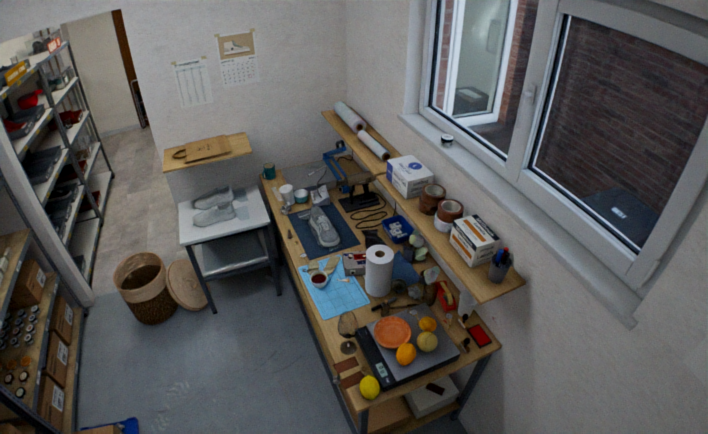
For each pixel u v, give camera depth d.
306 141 2.700
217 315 2.712
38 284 2.102
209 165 2.495
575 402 1.149
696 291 0.692
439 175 1.733
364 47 2.135
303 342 2.551
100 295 2.794
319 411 2.144
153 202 3.855
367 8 1.962
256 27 2.095
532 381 1.375
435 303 1.729
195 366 2.354
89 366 2.258
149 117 2.132
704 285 0.669
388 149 2.082
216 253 2.674
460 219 1.424
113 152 4.818
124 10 1.722
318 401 2.198
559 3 0.938
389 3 1.729
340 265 1.925
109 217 3.639
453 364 1.468
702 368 0.675
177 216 3.662
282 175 2.606
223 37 2.048
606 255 1.014
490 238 1.336
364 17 2.027
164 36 1.902
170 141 2.280
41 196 2.343
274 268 2.695
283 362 2.418
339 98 2.603
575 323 1.109
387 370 1.406
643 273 0.895
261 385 2.273
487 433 1.802
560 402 1.227
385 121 2.132
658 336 0.809
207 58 2.084
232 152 2.229
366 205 2.313
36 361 1.714
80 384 2.134
